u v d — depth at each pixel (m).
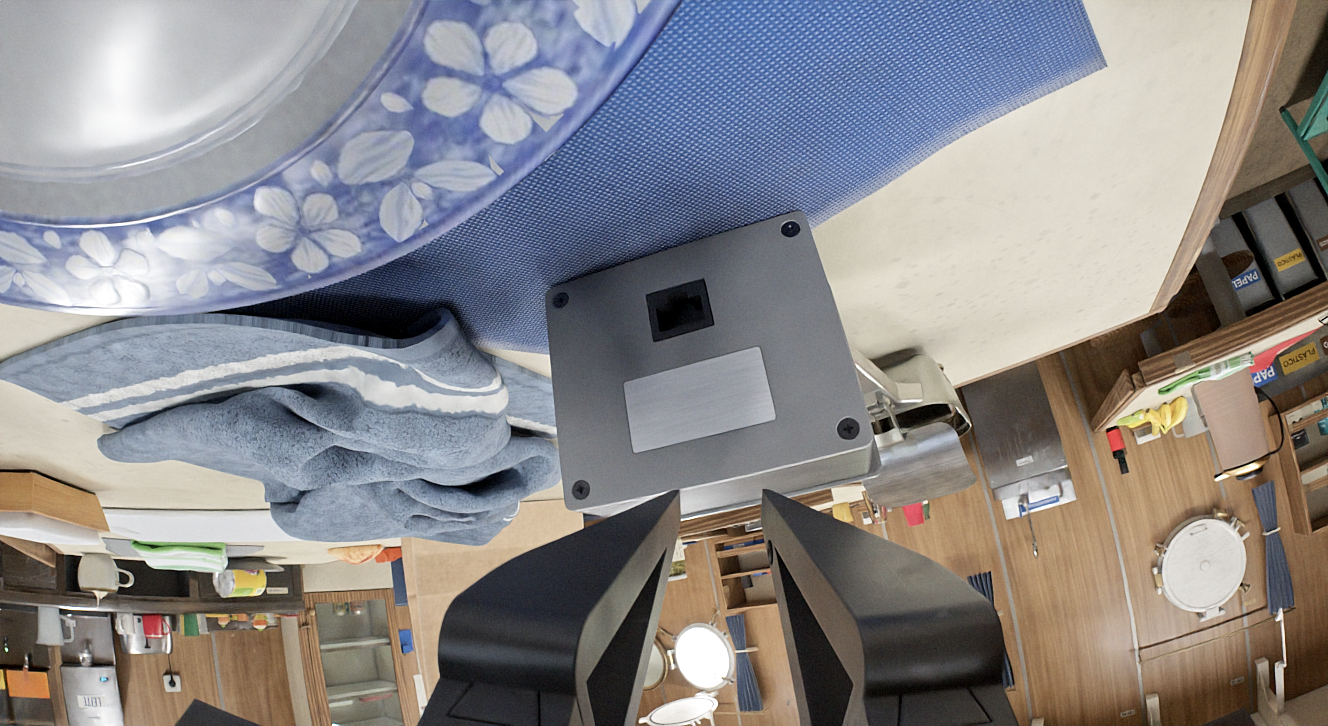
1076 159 0.168
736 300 0.173
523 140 0.093
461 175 0.099
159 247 0.094
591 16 0.073
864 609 0.069
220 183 0.089
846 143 0.147
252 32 0.067
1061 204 0.199
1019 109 0.141
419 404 0.230
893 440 0.308
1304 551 1.559
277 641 2.366
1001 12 0.105
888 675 0.061
